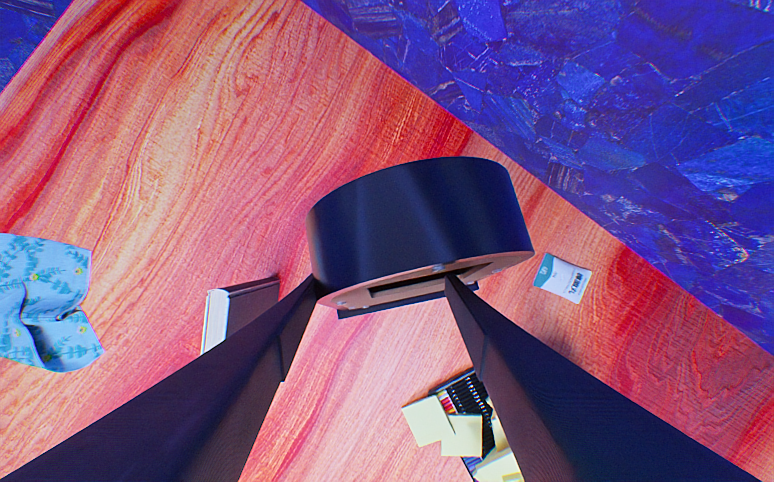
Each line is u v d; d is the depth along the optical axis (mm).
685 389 598
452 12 390
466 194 118
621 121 366
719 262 467
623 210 511
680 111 311
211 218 602
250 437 79
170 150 603
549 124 450
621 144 395
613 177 458
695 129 317
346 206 124
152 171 603
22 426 596
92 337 596
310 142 604
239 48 606
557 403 68
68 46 606
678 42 262
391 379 598
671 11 247
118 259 600
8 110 604
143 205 602
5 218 601
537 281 597
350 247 121
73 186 602
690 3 236
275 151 603
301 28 607
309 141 604
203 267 600
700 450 56
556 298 600
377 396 598
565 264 589
